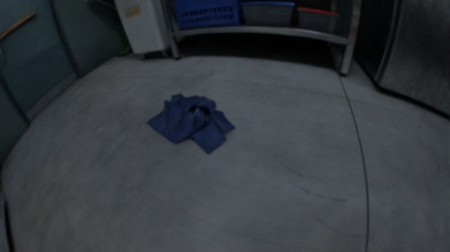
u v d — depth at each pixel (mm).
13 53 434
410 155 284
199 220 288
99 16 1266
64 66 1129
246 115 511
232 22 749
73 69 1257
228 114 524
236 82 674
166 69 902
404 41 315
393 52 377
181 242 253
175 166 394
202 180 359
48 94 1005
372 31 524
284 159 376
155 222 285
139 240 251
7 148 477
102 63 1553
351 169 318
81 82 1191
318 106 507
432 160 231
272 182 336
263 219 278
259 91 606
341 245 200
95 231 250
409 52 325
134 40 990
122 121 568
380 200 237
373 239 181
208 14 753
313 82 626
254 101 561
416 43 278
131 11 796
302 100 540
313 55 870
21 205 225
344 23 828
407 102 464
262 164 374
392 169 279
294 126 452
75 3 890
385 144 343
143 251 233
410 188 218
